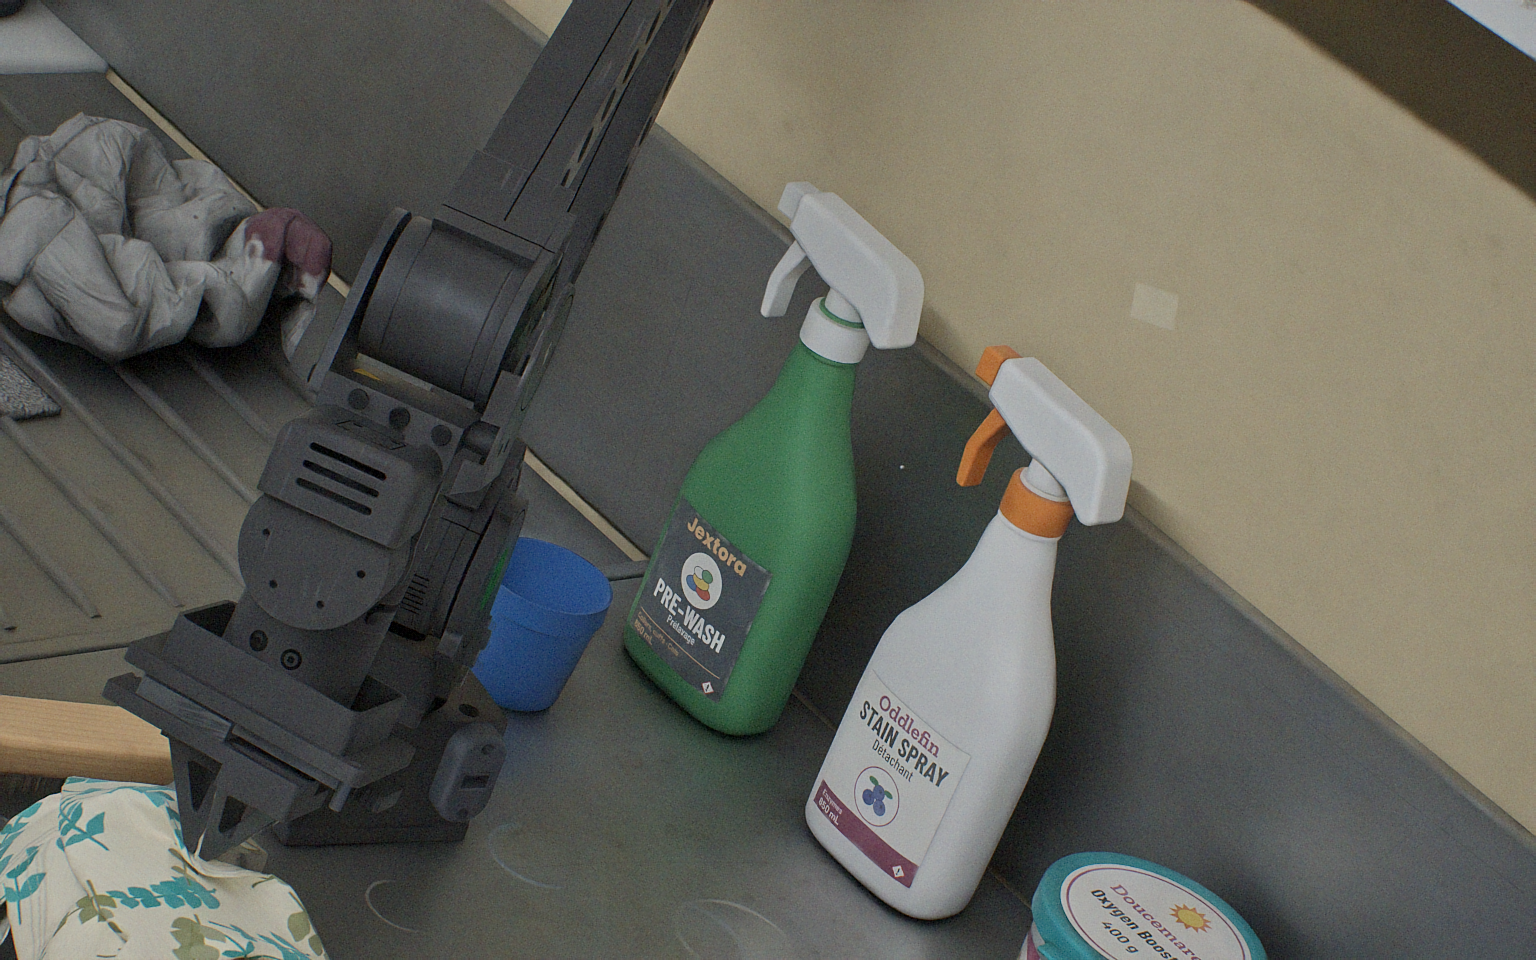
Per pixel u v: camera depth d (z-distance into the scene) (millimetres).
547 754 1874
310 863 1722
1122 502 1783
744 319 2017
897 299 1853
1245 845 1821
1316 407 1786
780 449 1896
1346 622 1785
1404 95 1737
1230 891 1829
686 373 2049
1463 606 1739
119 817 1529
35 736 1666
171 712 1496
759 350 2011
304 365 2142
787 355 1998
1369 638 1777
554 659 1879
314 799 1514
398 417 1460
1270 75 1788
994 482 1909
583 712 1920
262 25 2267
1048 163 1884
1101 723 1875
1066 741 1892
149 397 2040
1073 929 1741
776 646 1922
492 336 1466
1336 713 1778
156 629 1841
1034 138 1888
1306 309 1786
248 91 2281
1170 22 1825
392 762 1516
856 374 1966
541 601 1926
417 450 1444
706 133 2041
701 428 2045
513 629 1868
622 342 2081
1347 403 1774
